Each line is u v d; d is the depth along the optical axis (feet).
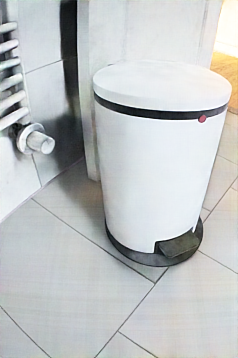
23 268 2.030
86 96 1.855
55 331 1.753
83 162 2.907
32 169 2.345
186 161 1.450
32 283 1.960
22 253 2.116
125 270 2.125
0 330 1.677
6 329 1.692
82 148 2.842
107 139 1.421
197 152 1.430
